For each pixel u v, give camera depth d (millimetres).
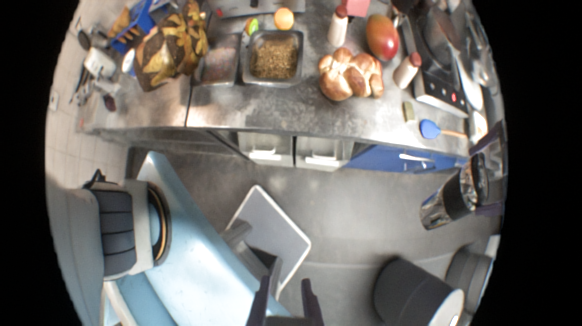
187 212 240
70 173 717
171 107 547
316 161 830
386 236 1175
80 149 858
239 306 206
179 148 1312
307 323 76
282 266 1059
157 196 246
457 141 381
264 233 1104
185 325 211
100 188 129
